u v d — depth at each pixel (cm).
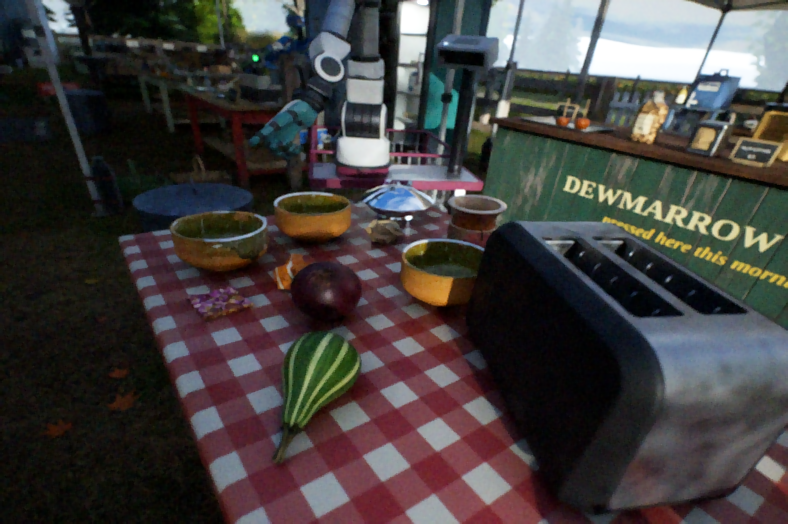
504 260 41.8
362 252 71.5
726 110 358.1
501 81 442.1
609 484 28.7
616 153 199.4
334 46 87.7
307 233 69.1
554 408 32.2
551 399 32.6
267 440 36.2
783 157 182.7
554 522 31.5
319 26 683.4
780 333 27.7
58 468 118.3
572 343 30.3
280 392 41.3
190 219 63.4
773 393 26.1
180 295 55.5
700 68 388.4
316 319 52.9
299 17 399.0
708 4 353.0
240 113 323.0
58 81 239.0
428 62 419.1
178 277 59.6
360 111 118.4
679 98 371.6
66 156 405.2
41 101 669.0
